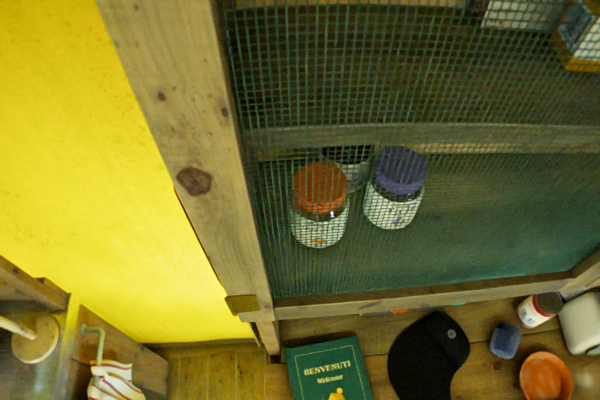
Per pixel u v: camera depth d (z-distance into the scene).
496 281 0.445
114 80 0.479
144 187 0.692
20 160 0.590
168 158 0.201
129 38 0.136
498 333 0.843
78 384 0.927
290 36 0.319
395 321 0.901
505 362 0.842
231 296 0.384
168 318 1.363
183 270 1.021
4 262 0.694
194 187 0.226
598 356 0.839
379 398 0.810
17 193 0.666
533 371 0.822
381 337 0.882
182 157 0.202
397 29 0.328
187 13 0.130
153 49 0.142
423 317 0.905
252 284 0.363
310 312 0.452
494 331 0.860
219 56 0.150
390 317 0.906
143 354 1.411
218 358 1.713
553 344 0.859
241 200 0.242
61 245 0.853
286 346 0.872
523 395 0.800
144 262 0.962
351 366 0.832
